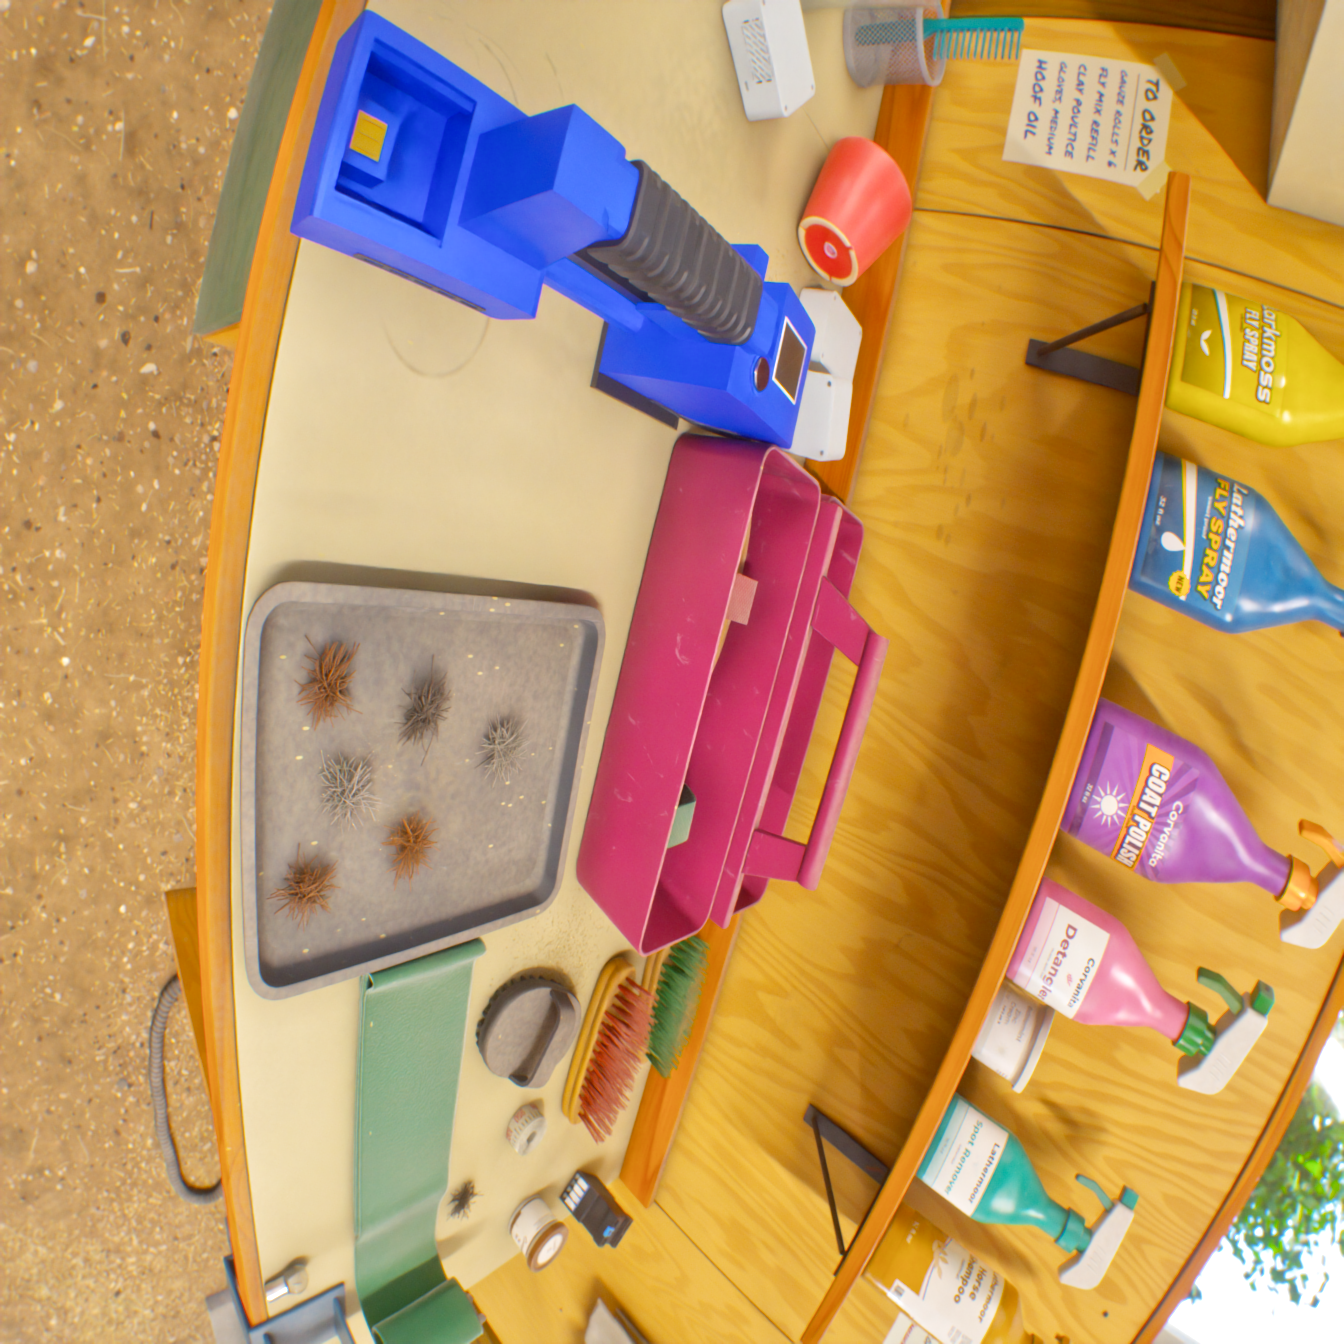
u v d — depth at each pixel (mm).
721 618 492
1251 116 372
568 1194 785
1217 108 394
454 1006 502
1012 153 550
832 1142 698
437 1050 500
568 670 516
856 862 697
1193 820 372
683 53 407
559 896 597
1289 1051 379
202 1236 1164
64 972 823
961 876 616
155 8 551
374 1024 437
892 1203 468
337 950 400
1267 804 412
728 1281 799
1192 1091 440
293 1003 388
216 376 838
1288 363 307
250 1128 377
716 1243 815
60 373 635
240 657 307
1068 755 395
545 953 605
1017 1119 559
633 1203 925
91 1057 886
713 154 466
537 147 227
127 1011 944
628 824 552
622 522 520
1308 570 331
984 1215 478
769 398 410
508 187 240
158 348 747
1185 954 458
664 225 263
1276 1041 389
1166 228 326
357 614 356
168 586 869
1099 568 523
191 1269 1147
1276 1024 390
